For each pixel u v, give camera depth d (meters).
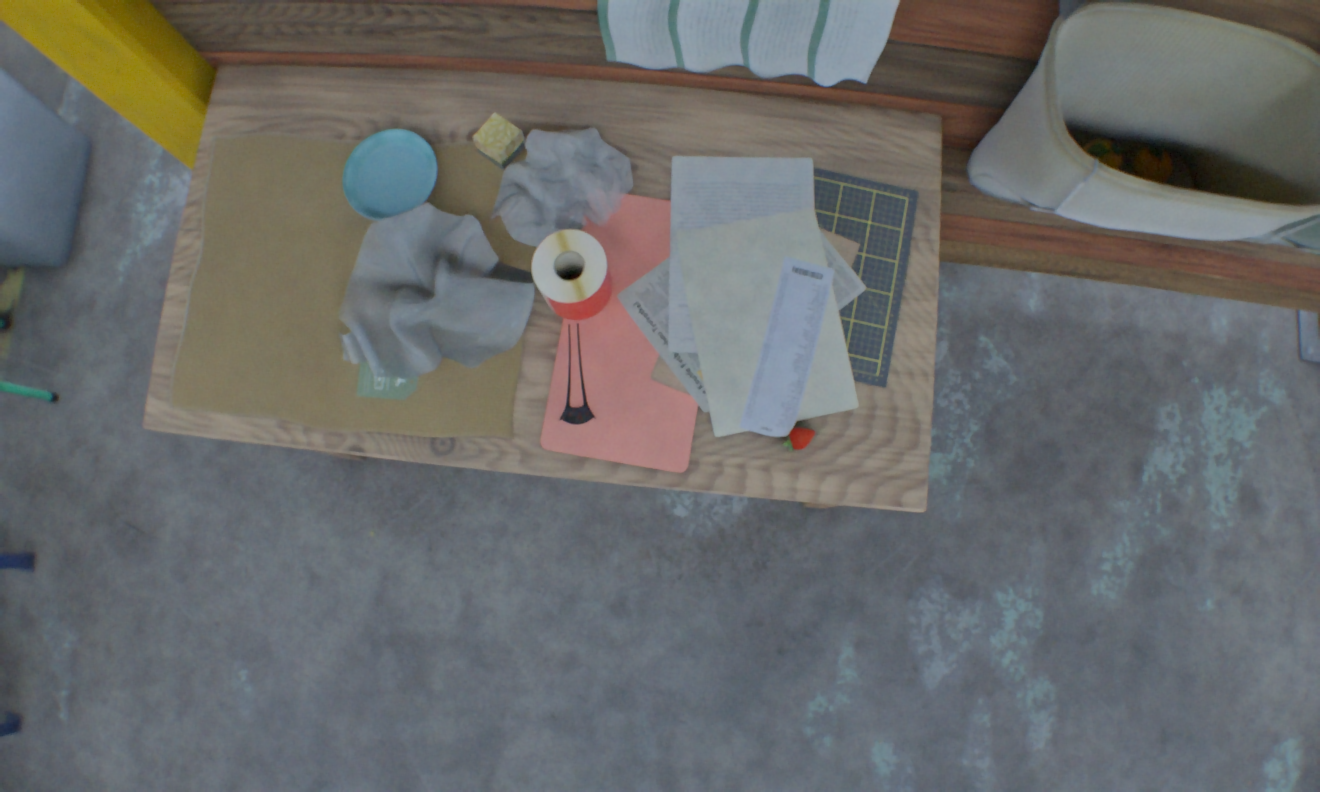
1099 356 2.173
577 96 1.360
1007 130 1.186
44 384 2.165
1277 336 2.182
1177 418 2.150
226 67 1.373
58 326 2.189
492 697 2.053
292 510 2.118
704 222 1.319
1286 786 2.003
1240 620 2.071
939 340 2.179
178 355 1.298
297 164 1.344
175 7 1.197
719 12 0.967
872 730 2.040
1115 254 1.865
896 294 1.309
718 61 1.075
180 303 1.313
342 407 1.287
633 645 2.072
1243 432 2.144
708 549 2.105
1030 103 1.075
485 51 1.305
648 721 2.045
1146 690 2.048
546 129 1.352
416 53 1.323
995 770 2.023
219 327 1.304
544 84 1.364
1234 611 2.075
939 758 2.029
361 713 2.045
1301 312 2.186
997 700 2.049
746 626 2.078
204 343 1.302
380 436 1.282
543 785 2.022
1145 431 2.145
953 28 1.117
